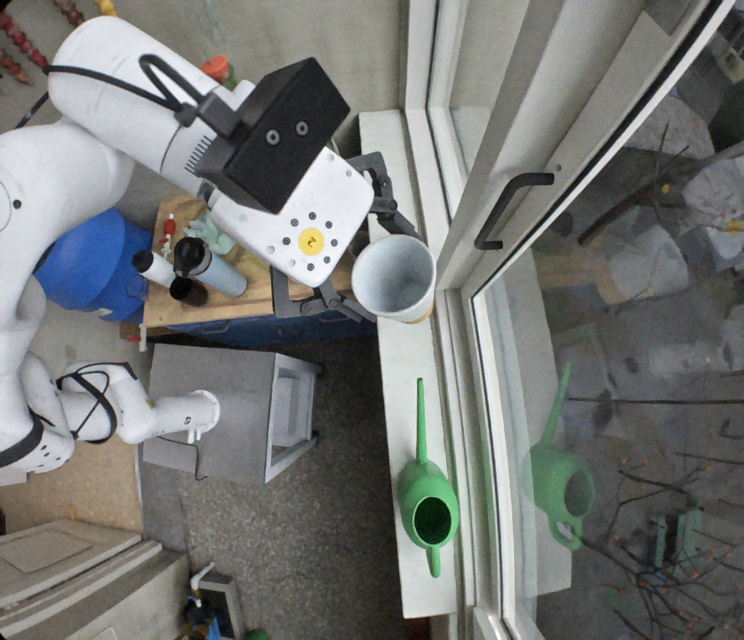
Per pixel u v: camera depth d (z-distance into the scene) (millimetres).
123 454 1462
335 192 212
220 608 1193
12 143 84
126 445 1473
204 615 1063
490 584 461
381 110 717
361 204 228
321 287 236
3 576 533
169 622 1016
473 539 477
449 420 550
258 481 762
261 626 1238
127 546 1222
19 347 185
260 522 1374
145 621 881
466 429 527
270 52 523
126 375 549
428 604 476
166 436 795
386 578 1293
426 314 322
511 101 185
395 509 521
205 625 988
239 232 189
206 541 1352
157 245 898
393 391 568
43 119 474
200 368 835
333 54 551
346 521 1365
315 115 117
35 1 193
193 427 724
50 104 446
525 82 161
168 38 428
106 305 837
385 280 321
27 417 200
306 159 124
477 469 511
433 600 478
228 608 1201
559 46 127
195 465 775
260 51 516
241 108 123
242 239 194
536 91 161
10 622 339
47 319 807
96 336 1044
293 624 1242
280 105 105
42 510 1372
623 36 111
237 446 784
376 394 1493
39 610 503
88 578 846
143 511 1388
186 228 846
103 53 103
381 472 1411
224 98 153
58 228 124
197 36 446
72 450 285
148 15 363
